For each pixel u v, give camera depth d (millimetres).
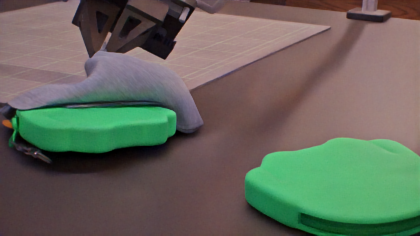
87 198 526
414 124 726
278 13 1328
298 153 545
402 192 487
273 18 1275
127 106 640
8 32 1061
